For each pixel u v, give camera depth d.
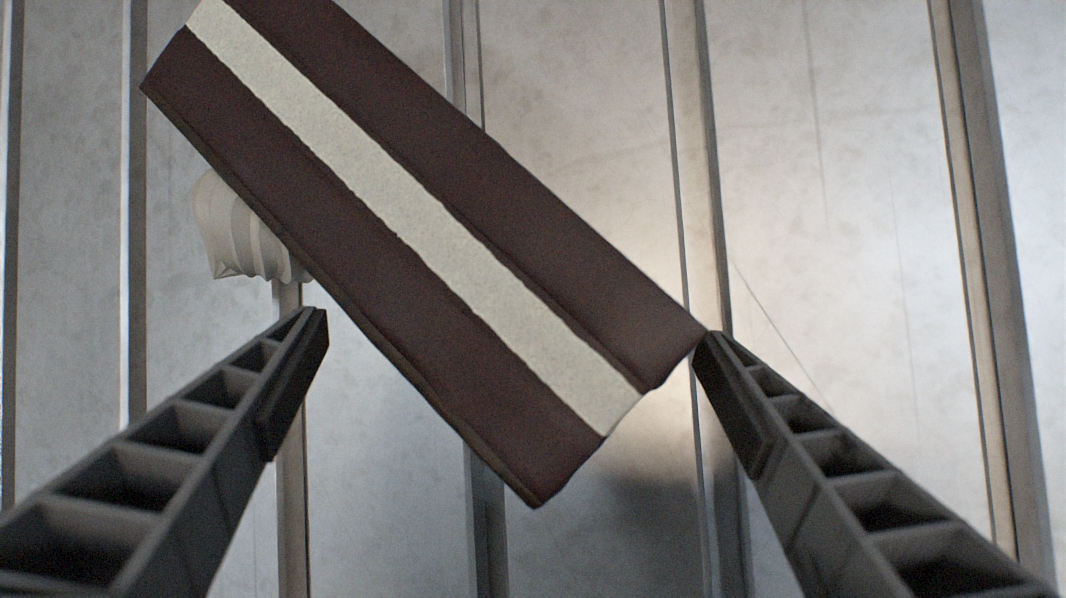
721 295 0.141
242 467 0.077
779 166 0.132
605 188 0.143
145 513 0.060
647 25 0.143
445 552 0.148
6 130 0.204
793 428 0.095
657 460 0.135
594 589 0.137
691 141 0.150
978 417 0.118
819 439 0.084
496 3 0.154
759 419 0.090
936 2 0.136
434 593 0.148
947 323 0.121
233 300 0.171
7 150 0.204
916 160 0.125
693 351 0.146
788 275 0.130
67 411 0.186
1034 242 0.118
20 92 0.209
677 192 0.139
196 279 0.175
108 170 0.188
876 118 0.127
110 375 0.182
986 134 0.124
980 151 0.127
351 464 0.157
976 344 0.130
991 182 0.123
